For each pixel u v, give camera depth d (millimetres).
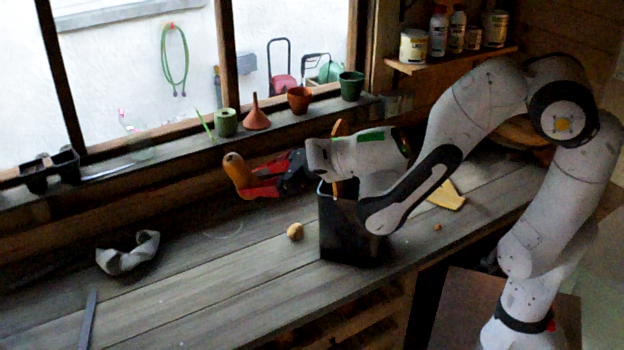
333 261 1281
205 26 3138
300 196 1535
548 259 852
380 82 1705
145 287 1196
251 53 3359
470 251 2344
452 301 1231
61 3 2607
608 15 1519
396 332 1480
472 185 1584
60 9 2621
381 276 1234
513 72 749
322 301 1163
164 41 2962
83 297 1159
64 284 1194
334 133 1108
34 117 2795
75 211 1390
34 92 2726
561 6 1668
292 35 3538
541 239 846
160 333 1073
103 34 2798
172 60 3129
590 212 816
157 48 3032
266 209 1478
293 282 1217
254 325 1099
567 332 1125
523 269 858
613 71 1495
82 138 1261
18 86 2654
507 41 1936
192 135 1437
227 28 1342
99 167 1285
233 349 1042
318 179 1618
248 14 3264
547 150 1785
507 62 758
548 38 1762
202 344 1050
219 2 1297
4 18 2434
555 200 825
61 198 1345
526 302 965
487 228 1429
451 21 1644
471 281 1291
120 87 3020
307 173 991
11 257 1246
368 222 919
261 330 1087
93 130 3055
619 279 1220
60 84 1160
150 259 1242
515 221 2193
